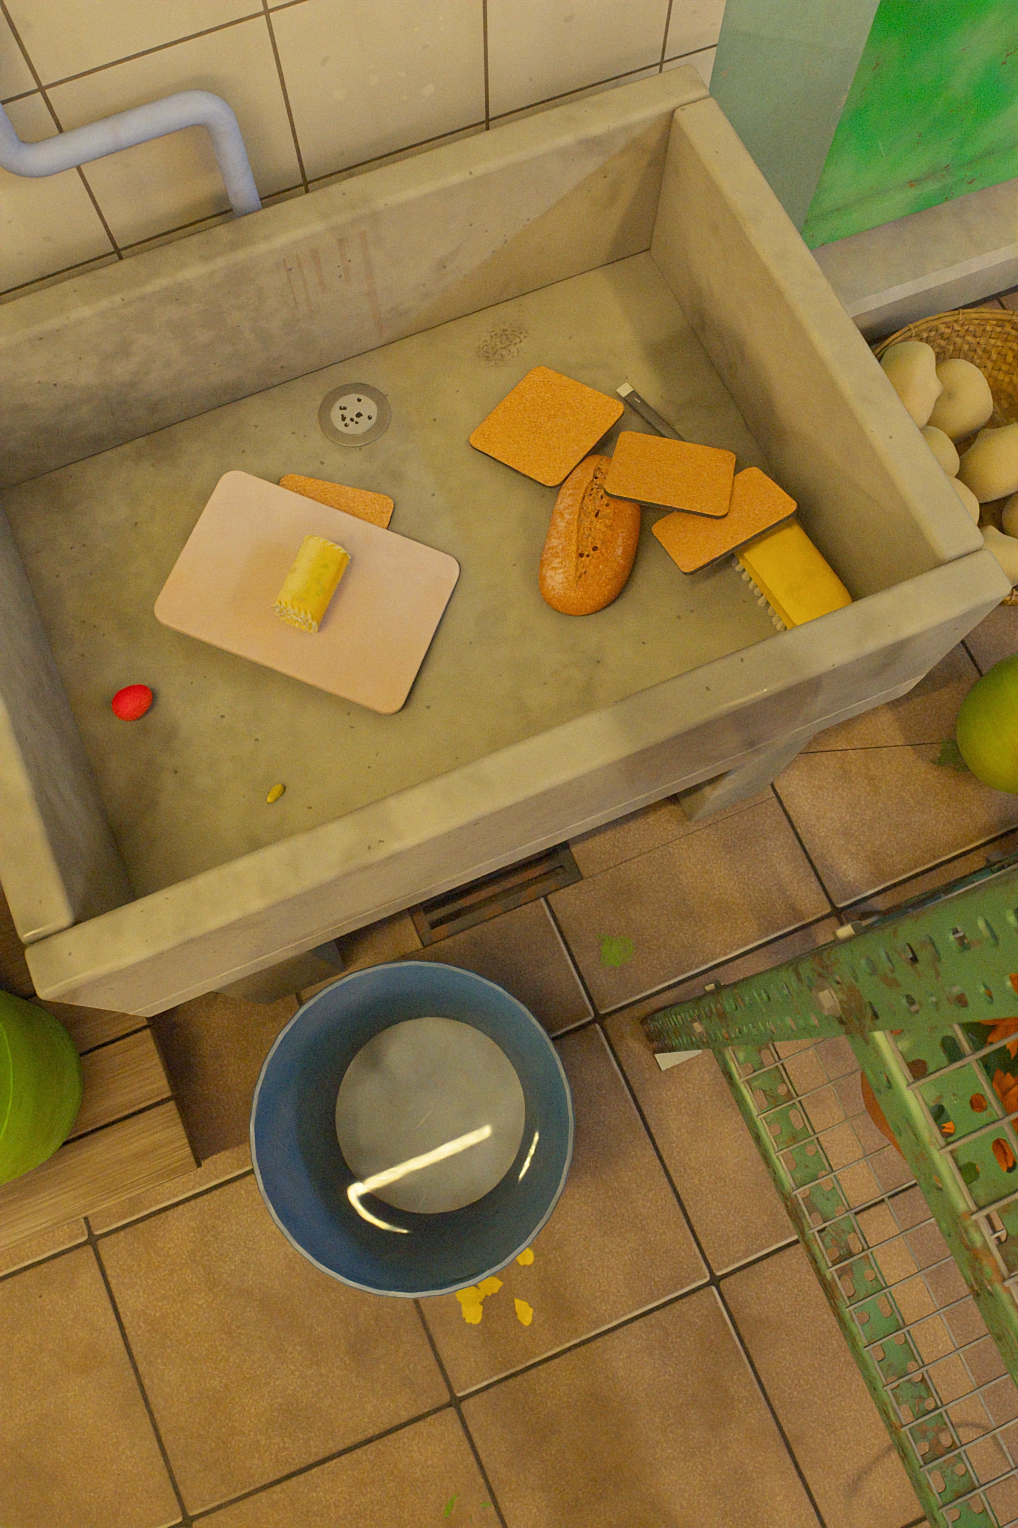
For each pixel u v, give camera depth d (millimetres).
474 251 879
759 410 887
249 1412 1159
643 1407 1159
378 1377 1168
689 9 838
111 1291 1193
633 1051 1257
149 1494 1137
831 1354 1172
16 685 737
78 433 883
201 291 798
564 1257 1199
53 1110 1012
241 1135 1234
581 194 868
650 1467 1144
